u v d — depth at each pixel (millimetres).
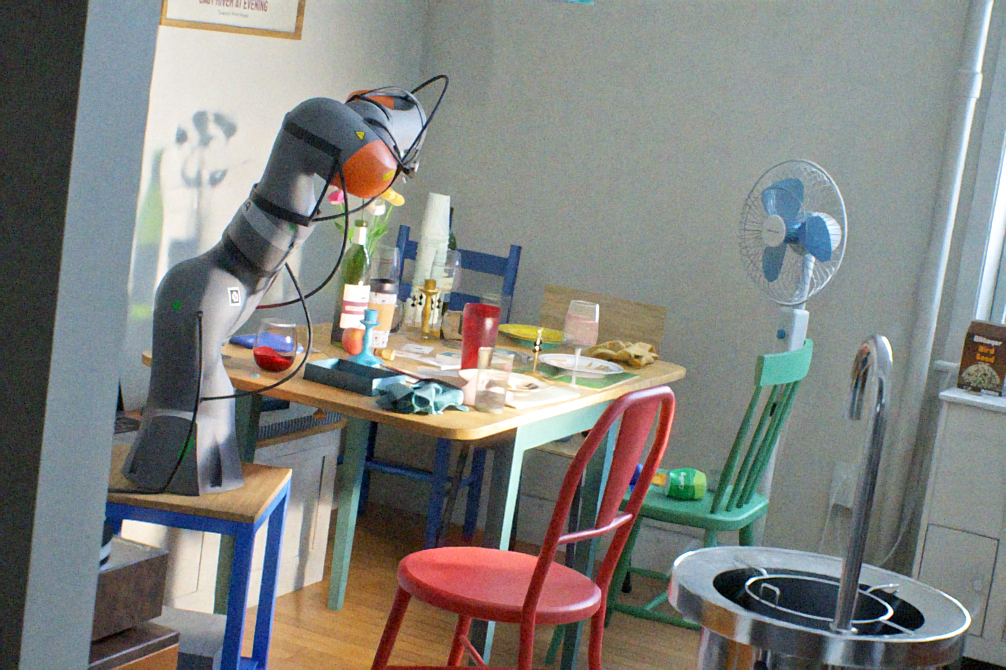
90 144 1948
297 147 3610
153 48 2012
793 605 2825
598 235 5712
